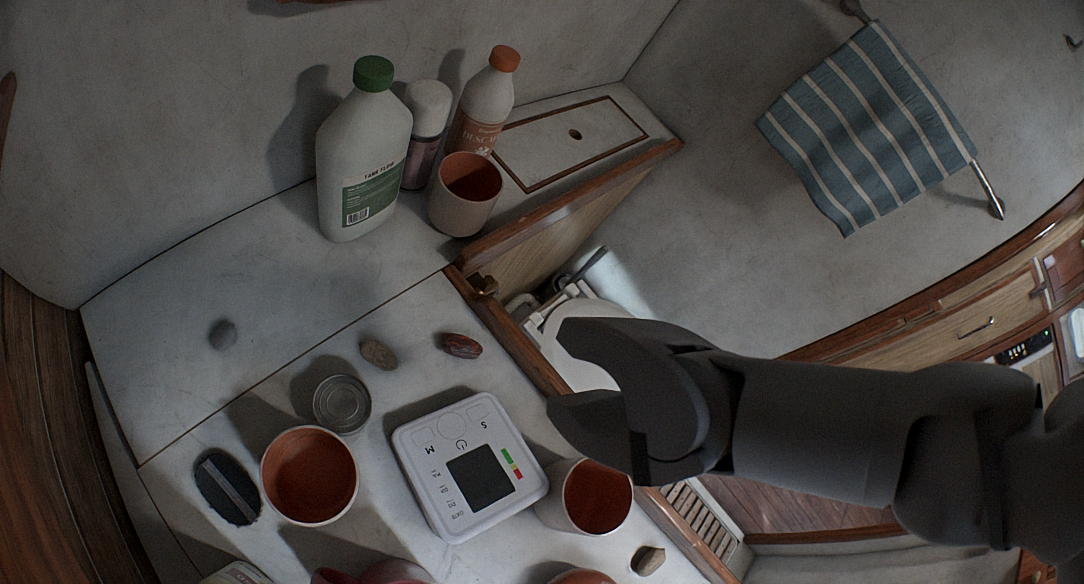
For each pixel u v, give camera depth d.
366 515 0.338
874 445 0.127
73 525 0.152
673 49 0.759
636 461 0.205
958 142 0.418
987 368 0.108
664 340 0.233
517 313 1.336
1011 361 1.387
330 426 0.338
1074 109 0.207
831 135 0.573
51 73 0.112
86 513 0.179
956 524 0.094
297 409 0.353
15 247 0.155
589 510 0.423
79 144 0.178
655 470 0.197
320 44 0.311
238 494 0.293
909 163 0.496
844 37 0.524
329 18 0.293
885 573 0.853
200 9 0.194
